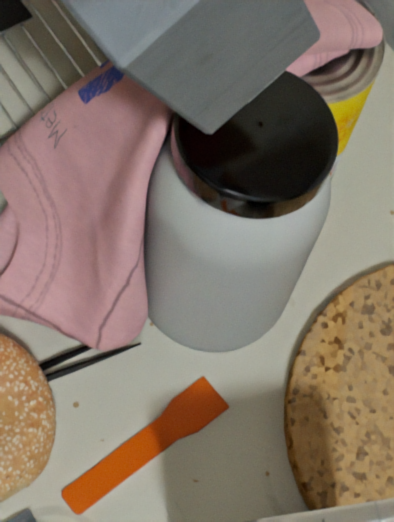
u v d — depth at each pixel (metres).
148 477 0.480
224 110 0.315
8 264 0.503
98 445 0.484
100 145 0.453
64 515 0.467
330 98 0.465
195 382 0.501
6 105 0.564
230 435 0.493
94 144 0.456
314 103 0.404
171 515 0.473
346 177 0.566
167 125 0.411
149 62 0.251
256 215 0.391
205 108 0.302
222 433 0.493
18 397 0.459
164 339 0.512
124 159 0.436
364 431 0.488
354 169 0.569
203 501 0.477
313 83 0.468
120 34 0.244
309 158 0.392
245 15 0.265
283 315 0.525
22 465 0.450
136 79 0.256
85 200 0.466
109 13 0.245
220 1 0.248
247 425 0.496
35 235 0.487
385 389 0.499
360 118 0.586
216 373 0.507
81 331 0.474
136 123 0.429
